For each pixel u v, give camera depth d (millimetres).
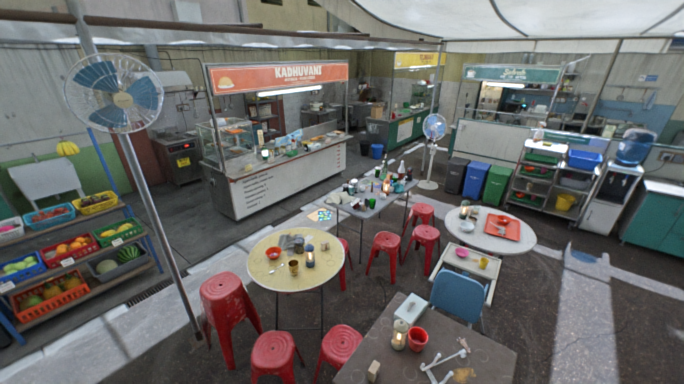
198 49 5014
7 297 2598
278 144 4598
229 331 2056
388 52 8719
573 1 2003
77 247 2517
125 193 4789
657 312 2682
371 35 3130
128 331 2463
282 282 2007
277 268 2130
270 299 2792
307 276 2062
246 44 2758
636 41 3255
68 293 2520
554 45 3709
